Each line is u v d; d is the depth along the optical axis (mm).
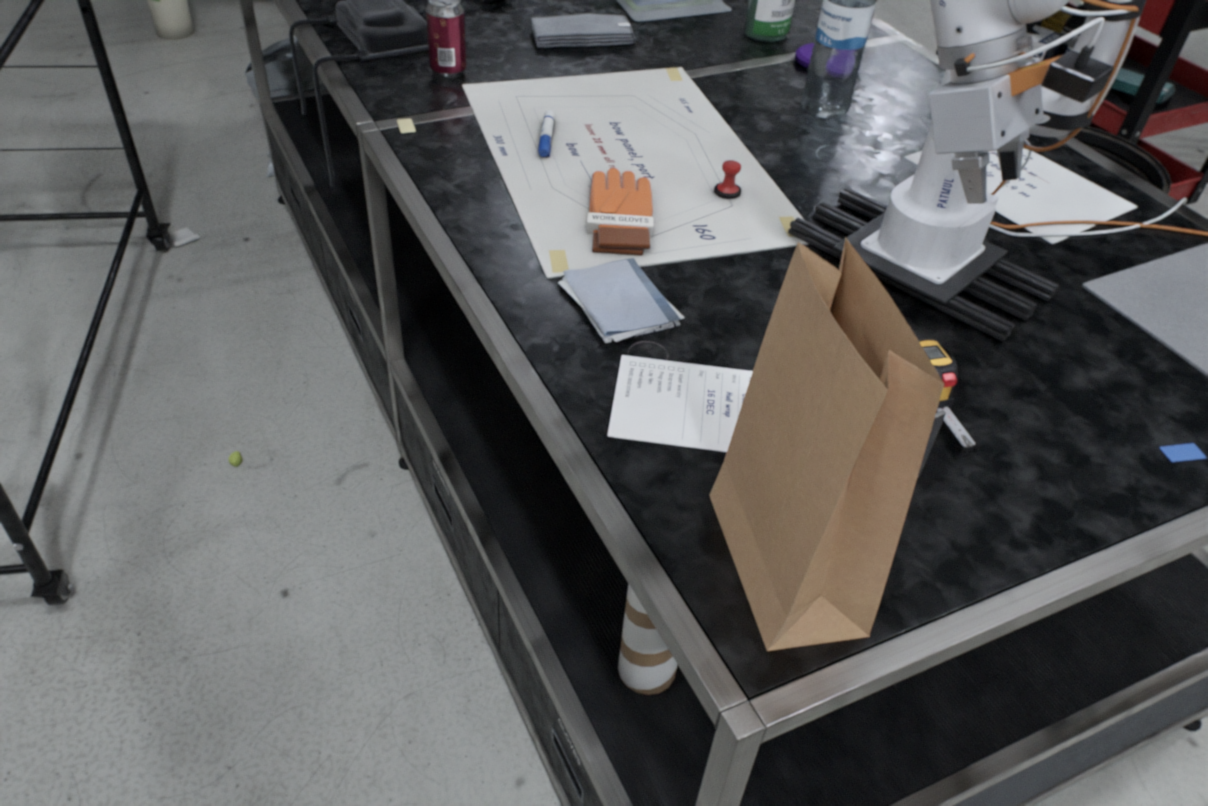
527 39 1920
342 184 2437
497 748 1711
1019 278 1373
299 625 1872
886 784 1365
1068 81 872
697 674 905
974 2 883
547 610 1544
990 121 910
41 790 1620
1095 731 1466
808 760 1384
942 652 943
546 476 1754
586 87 1775
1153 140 3527
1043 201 1564
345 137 2609
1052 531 1057
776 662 919
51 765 1651
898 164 1631
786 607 892
